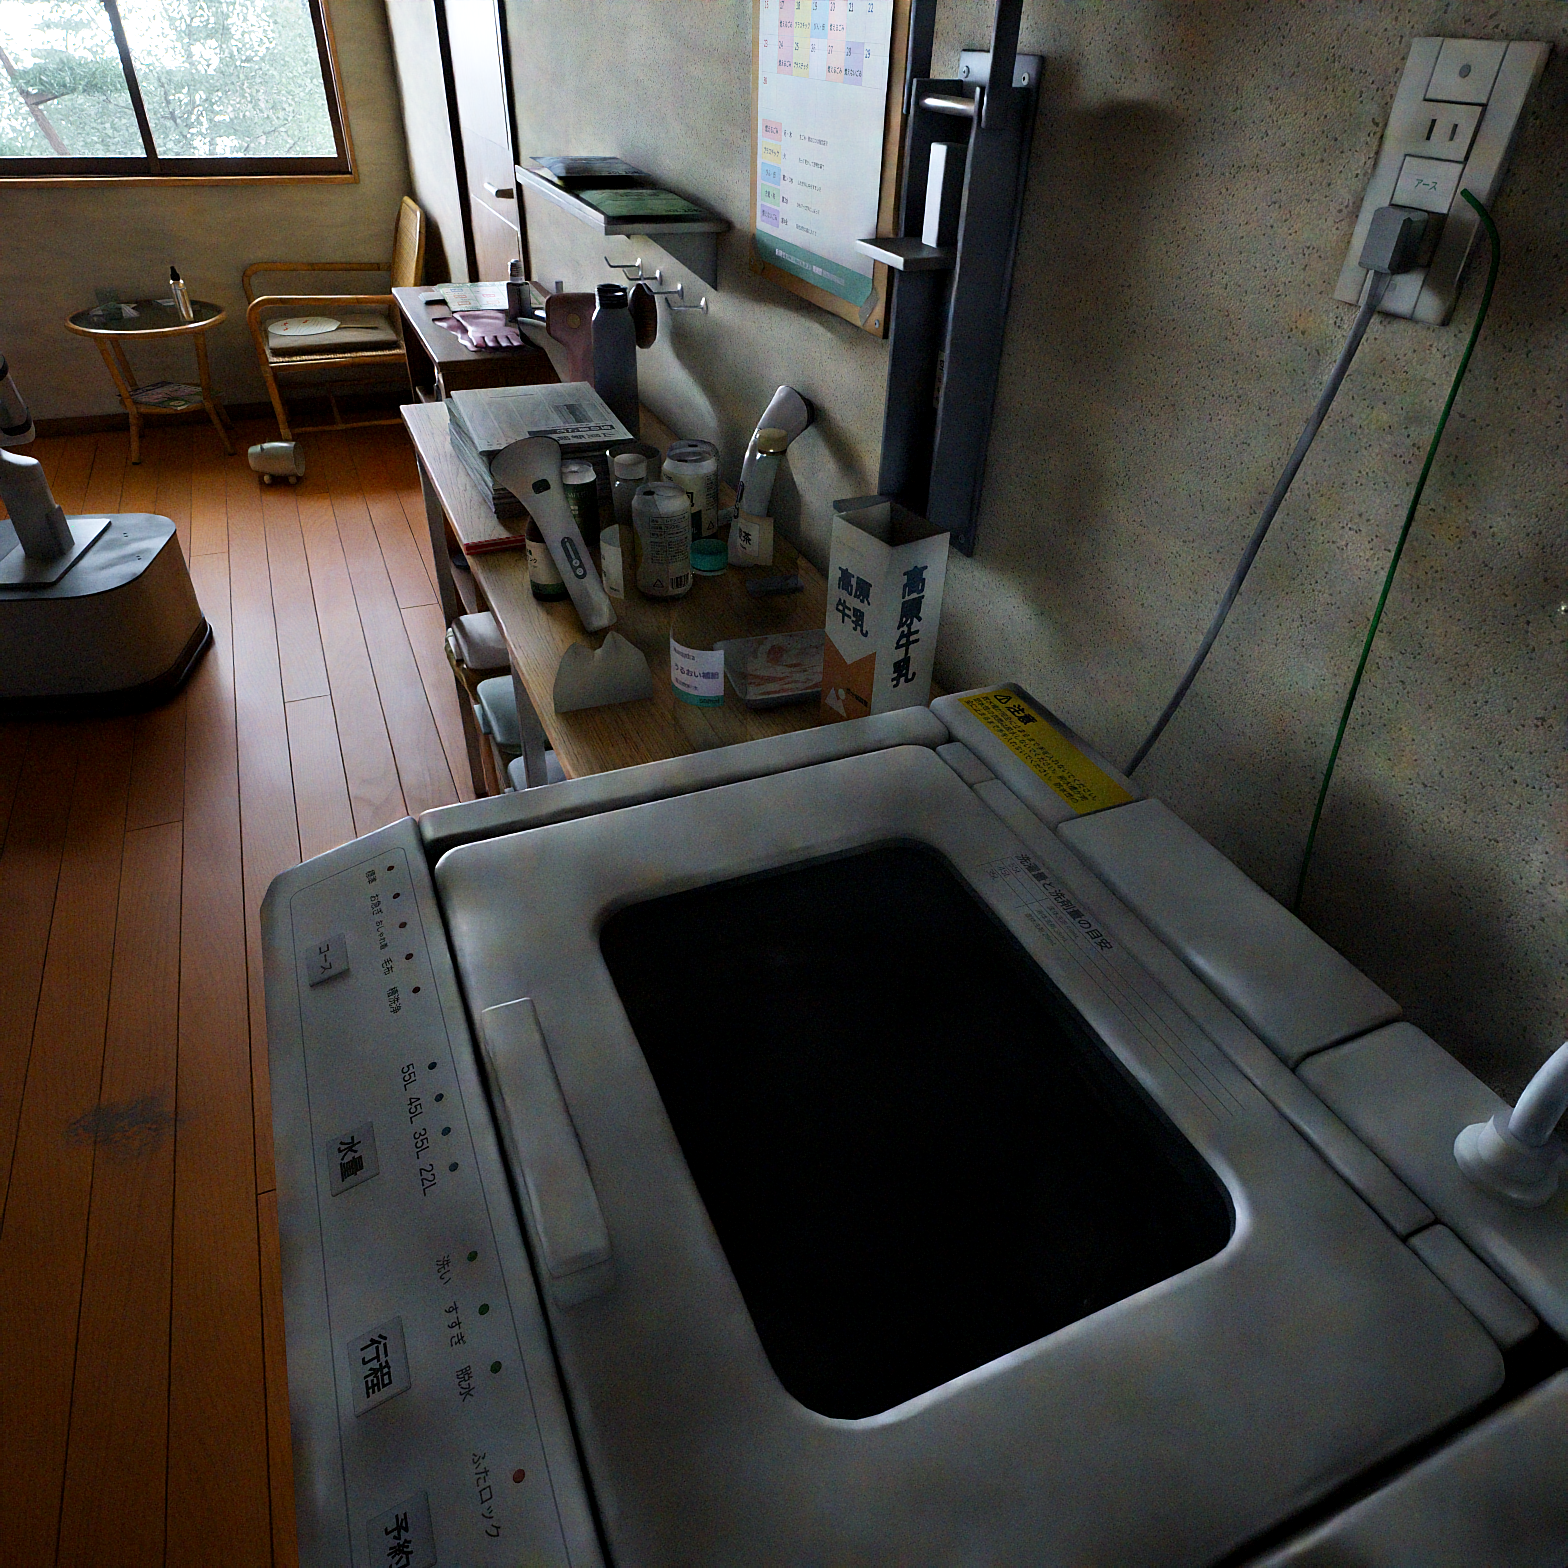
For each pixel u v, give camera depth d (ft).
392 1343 1.363
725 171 4.356
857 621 2.998
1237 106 2.073
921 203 2.928
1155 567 2.549
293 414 13.724
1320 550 2.113
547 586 3.954
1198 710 2.518
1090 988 1.847
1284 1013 1.796
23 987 5.800
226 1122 5.155
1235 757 2.441
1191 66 2.152
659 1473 1.213
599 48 5.474
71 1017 5.644
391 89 12.299
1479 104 1.651
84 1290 4.469
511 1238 1.444
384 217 12.961
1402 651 1.994
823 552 4.261
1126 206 2.392
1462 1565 1.169
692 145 4.616
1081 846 2.148
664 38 4.652
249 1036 5.588
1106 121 2.393
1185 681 2.424
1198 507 2.384
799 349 4.073
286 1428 4.068
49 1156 4.972
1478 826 1.928
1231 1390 1.310
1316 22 1.889
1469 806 1.936
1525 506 1.735
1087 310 2.578
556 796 2.243
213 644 8.897
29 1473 3.915
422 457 5.262
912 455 3.362
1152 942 1.946
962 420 3.004
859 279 3.485
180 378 13.024
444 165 10.473
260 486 11.759
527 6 6.545
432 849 2.111
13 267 11.809
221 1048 5.514
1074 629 2.885
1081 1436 1.261
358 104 12.252
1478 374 1.759
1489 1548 1.183
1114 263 2.463
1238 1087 1.686
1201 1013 1.810
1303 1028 1.771
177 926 6.217
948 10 2.823
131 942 6.100
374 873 2.063
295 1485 1.319
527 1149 1.437
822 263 3.696
